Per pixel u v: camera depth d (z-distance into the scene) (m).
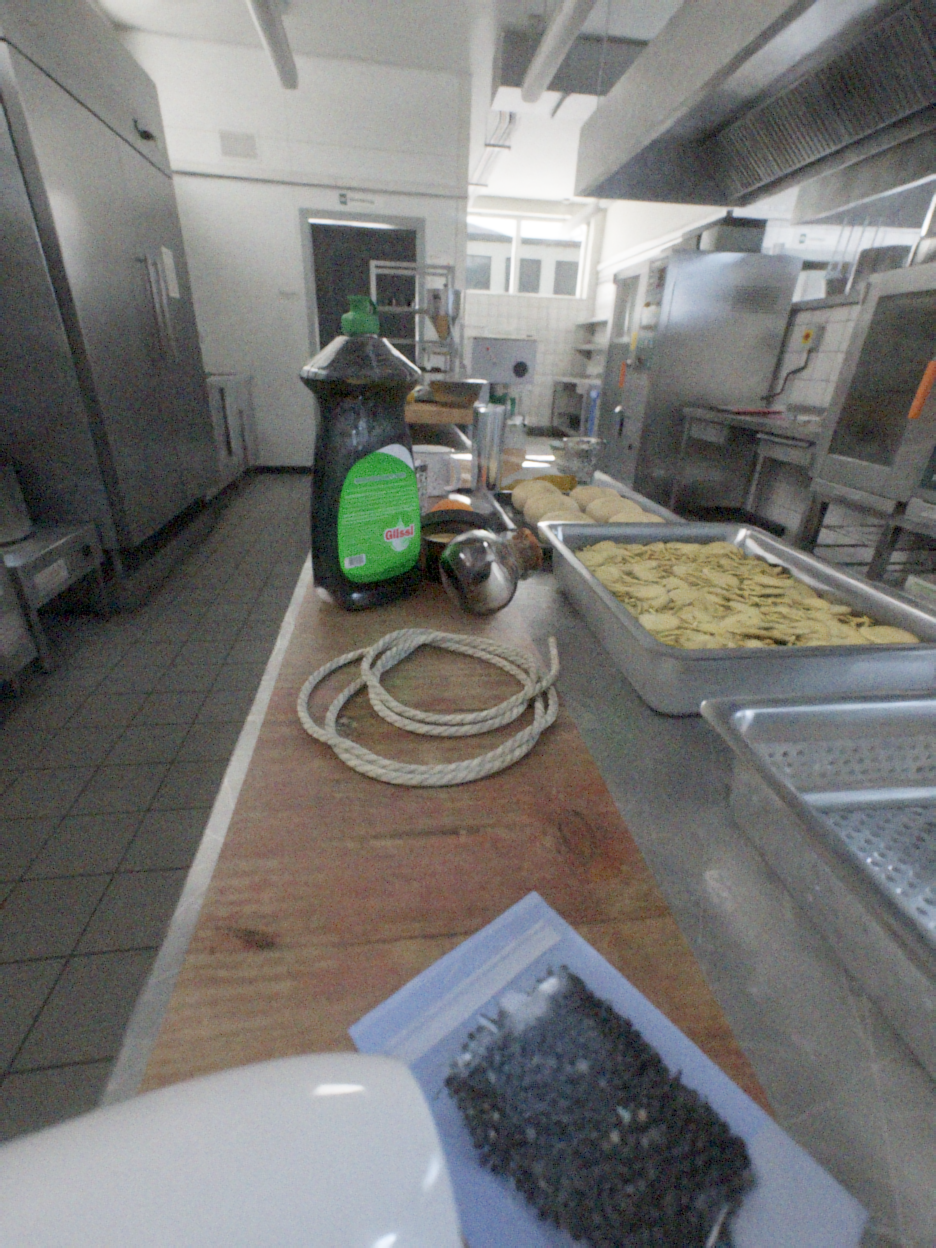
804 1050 0.212
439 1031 0.210
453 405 2.560
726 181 3.847
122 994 1.066
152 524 2.660
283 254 4.815
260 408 5.320
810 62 2.845
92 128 2.245
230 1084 0.136
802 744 0.316
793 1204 0.173
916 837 0.311
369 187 4.656
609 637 0.474
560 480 1.090
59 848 1.366
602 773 0.351
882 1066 0.209
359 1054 0.155
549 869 0.281
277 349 5.122
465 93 4.508
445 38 4.011
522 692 0.405
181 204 4.591
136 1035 0.208
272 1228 0.111
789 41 2.673
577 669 0.468
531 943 0.243
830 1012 0.225
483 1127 0.181
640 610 0.480
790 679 0.395
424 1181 0.128
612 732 0.390
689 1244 0.161
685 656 0.356
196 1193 0.112
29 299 2.042
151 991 0.222
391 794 0.326
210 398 3.990
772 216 5.115
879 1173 0.182
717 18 2.216
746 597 0.508
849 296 3.090
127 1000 1.057
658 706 0.402
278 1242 0.110
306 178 4.582
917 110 2.753
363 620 0.536
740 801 0.297
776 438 2.686
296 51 4.284
